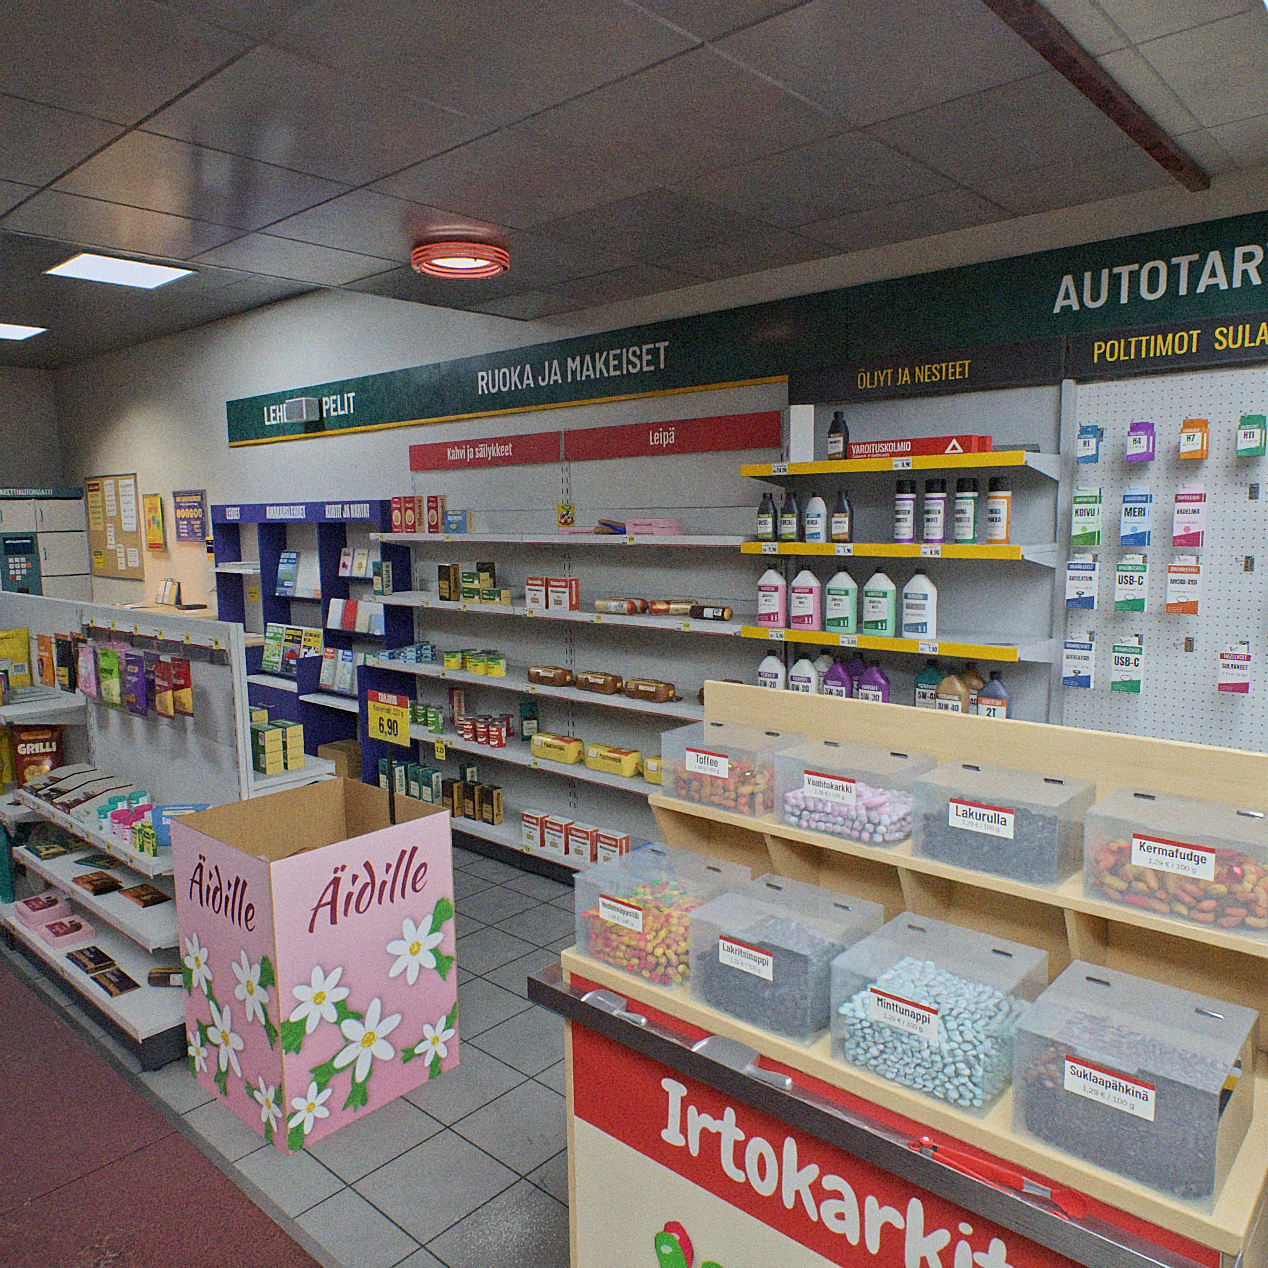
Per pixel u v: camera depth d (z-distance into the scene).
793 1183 1.353
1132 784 1.368
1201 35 1.894
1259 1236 1.051
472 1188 2.368
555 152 2.456
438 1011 2.829
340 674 5.572
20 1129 2.627
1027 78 2.075
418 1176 2.414
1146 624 2.933
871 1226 1.274
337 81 2.031
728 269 3.696
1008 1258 1.150
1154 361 2.805
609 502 4.355
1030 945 1.491
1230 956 1.308
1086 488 2.911
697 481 4.013
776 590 3.446
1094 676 3.048
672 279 3.842
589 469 4.416
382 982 2.676
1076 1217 1.072
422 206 2.871
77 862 3.489
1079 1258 1.012
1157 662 2.924
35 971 3.542
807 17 1.798
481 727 4.649
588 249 3.377
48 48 1.867
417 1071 2.788
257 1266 2.134
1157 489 2.875
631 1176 1.574
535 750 4.393
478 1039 3.036
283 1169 2.449
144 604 7.628
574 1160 1.668
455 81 2.040
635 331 4.165
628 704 3.941
